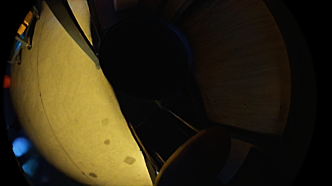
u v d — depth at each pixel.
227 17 0.240
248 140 0.342
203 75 0.624
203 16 0.348
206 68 0.567
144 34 0.423
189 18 0.435
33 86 0.271
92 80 0.591
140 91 0.730
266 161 0.172
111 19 0.458
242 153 0.466
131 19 0.283
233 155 0.576
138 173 0.736
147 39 0.473
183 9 0.354
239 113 0.446
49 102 0.408
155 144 0.794
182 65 0.431
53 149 0.383
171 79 0.498
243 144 0.451
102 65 0.263
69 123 0.508
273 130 0.205
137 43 0.500
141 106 0.742
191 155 0.167
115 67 0.491
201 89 0.714
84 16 0.461
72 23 0.138
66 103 0.499
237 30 0.243
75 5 0.346
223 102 0.552
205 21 0.362
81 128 0.555
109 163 0.636
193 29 0.472
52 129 0.412
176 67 0.482
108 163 0.632
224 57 0.401
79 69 0.538
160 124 0.805
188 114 0.911
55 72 0.427
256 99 0.305
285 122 0.124
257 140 0.276
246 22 0.174
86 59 0.555
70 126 0.511
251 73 0.290
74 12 0.381
